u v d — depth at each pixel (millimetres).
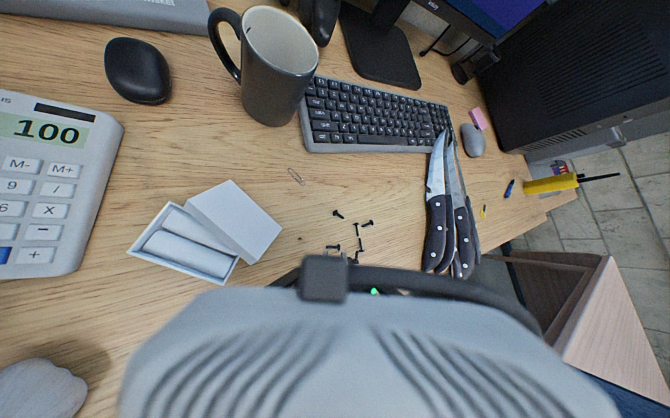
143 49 178
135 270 161
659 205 1219
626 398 220
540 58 528
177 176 190
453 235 329
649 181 1241
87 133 153
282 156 250
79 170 146
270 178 235
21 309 131
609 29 431
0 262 122
